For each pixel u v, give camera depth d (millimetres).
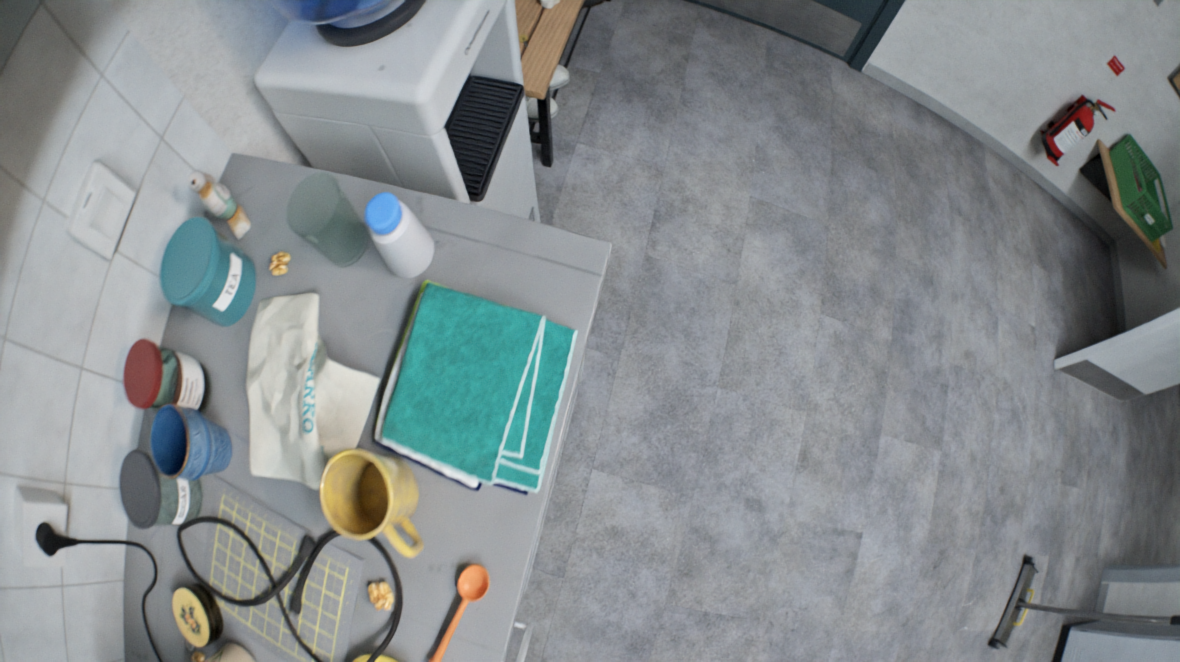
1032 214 1707
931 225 1643
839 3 1539
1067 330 1577
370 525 473
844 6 1541
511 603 492
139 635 428
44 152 249
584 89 1701
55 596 282
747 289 1548
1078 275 1653
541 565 1342
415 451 506
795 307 1540
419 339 517
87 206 328
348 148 712
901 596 1324
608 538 1367
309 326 530
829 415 1463
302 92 577
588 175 1619
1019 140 1622
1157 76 728
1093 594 1264
